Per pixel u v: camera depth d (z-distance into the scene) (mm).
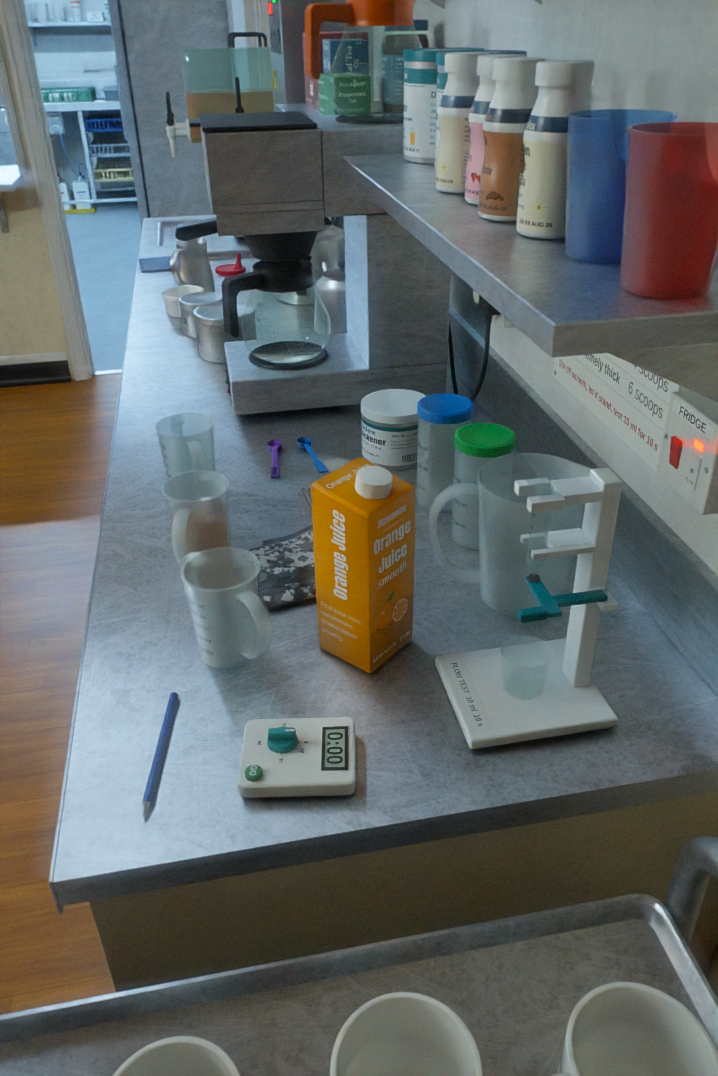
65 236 3767
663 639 881
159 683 835
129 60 4403
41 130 3500
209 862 667
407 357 1377
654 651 864
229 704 808
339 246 1905
